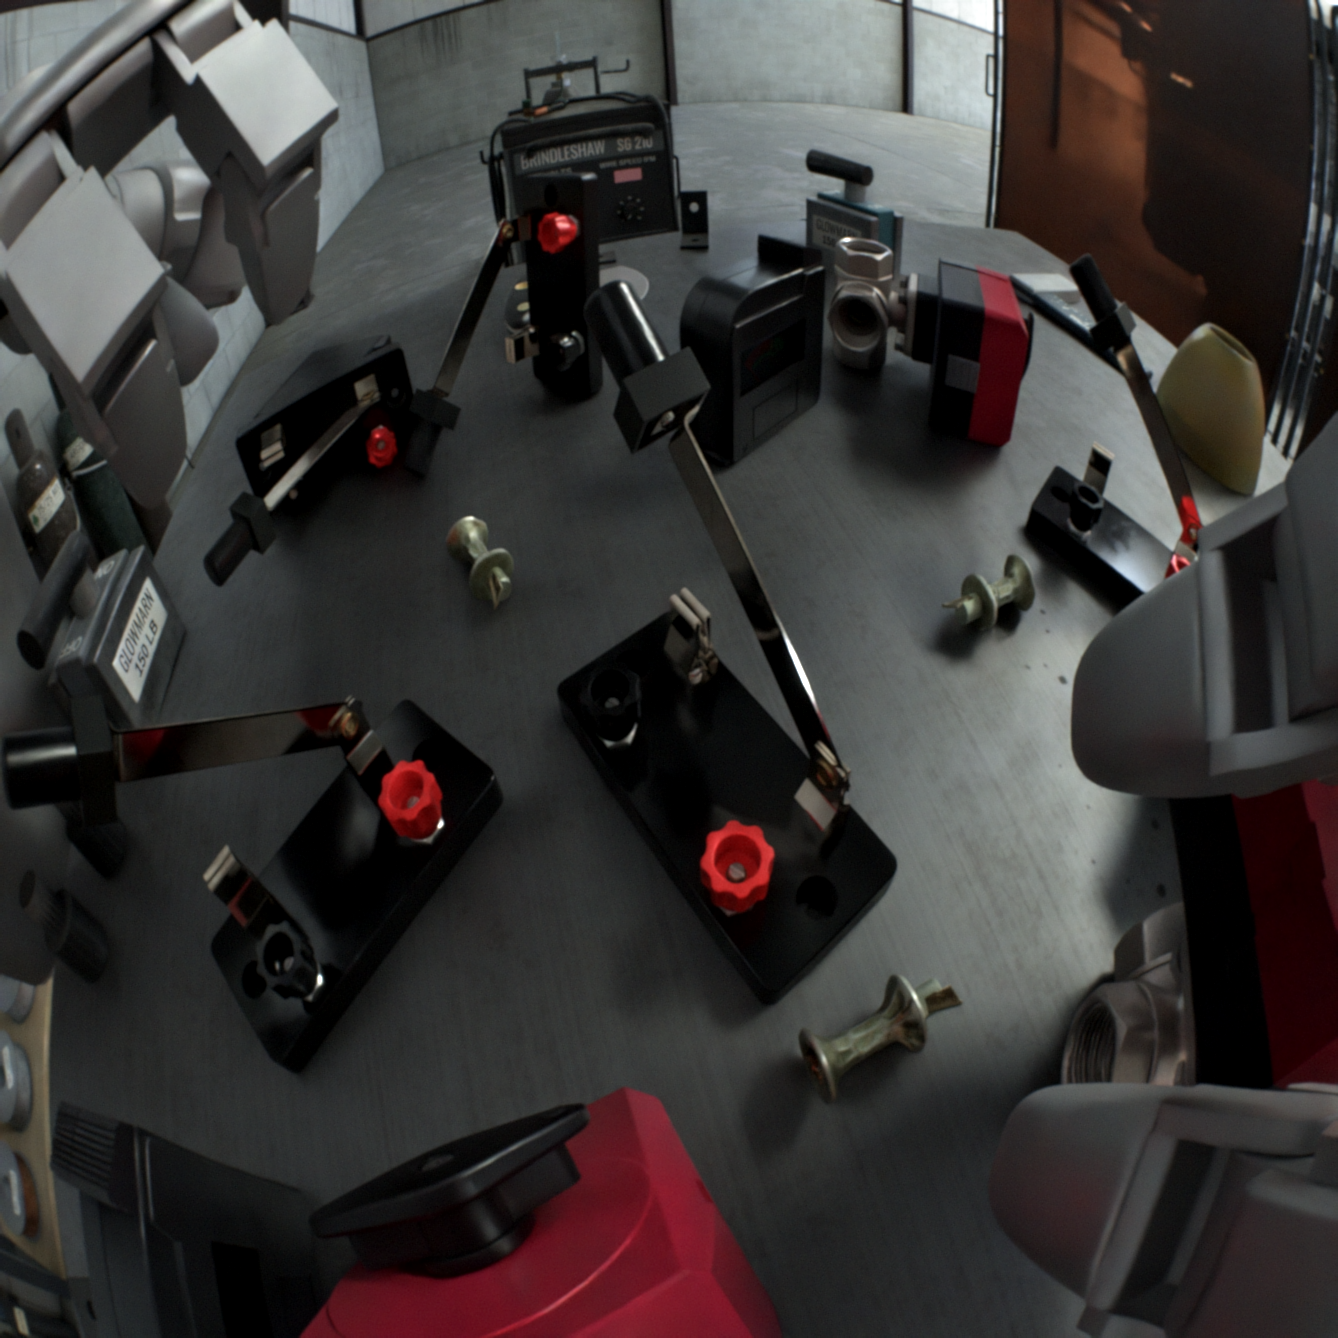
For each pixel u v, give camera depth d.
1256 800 0.066
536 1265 0.052
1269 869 0.058
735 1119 0.131
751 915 0.153
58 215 0.050
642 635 0.212
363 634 0.239
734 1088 0.136
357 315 3.136
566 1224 0.062
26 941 0.136
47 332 0.056
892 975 0.138
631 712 0.177
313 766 0.201
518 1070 0.141
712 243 0.501
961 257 0.496
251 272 0.118
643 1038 0.146
